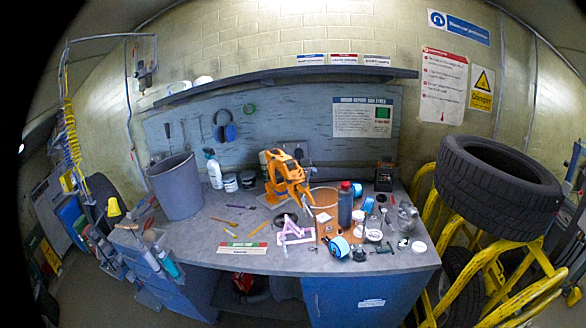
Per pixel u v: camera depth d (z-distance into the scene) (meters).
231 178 0.992
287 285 0.993
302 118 0.959
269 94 0.887
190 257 0.621
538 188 0.374
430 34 0.697
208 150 0.947
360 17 0.683
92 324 0.559
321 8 0.658
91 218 0.749
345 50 0.786
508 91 0.790
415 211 0.676
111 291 1.032
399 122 0.960
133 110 0.844
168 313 1.103
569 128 0.790
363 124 0.973
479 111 0.897
